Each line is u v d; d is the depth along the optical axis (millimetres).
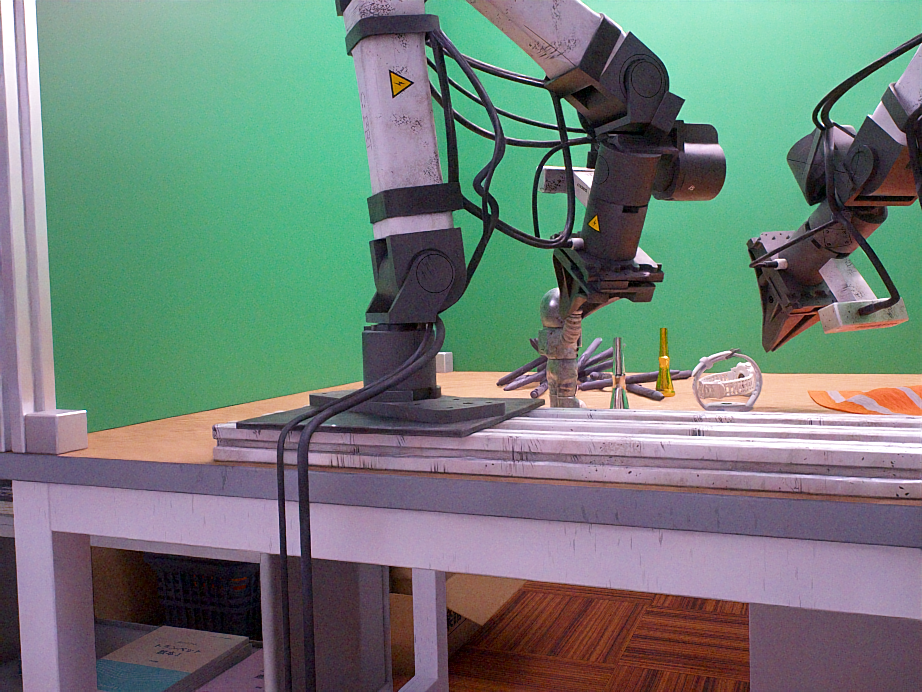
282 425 677
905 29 1288
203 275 1083
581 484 596
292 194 1264
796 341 1371
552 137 1505
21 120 803
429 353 663
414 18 702
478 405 675
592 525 600
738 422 691
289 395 1249
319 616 1544
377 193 722
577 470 604
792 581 551
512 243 1544
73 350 896
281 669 1434
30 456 789
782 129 1361
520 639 2335
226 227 1125
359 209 1445
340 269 1387
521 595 2684
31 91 803
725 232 1403
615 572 595
